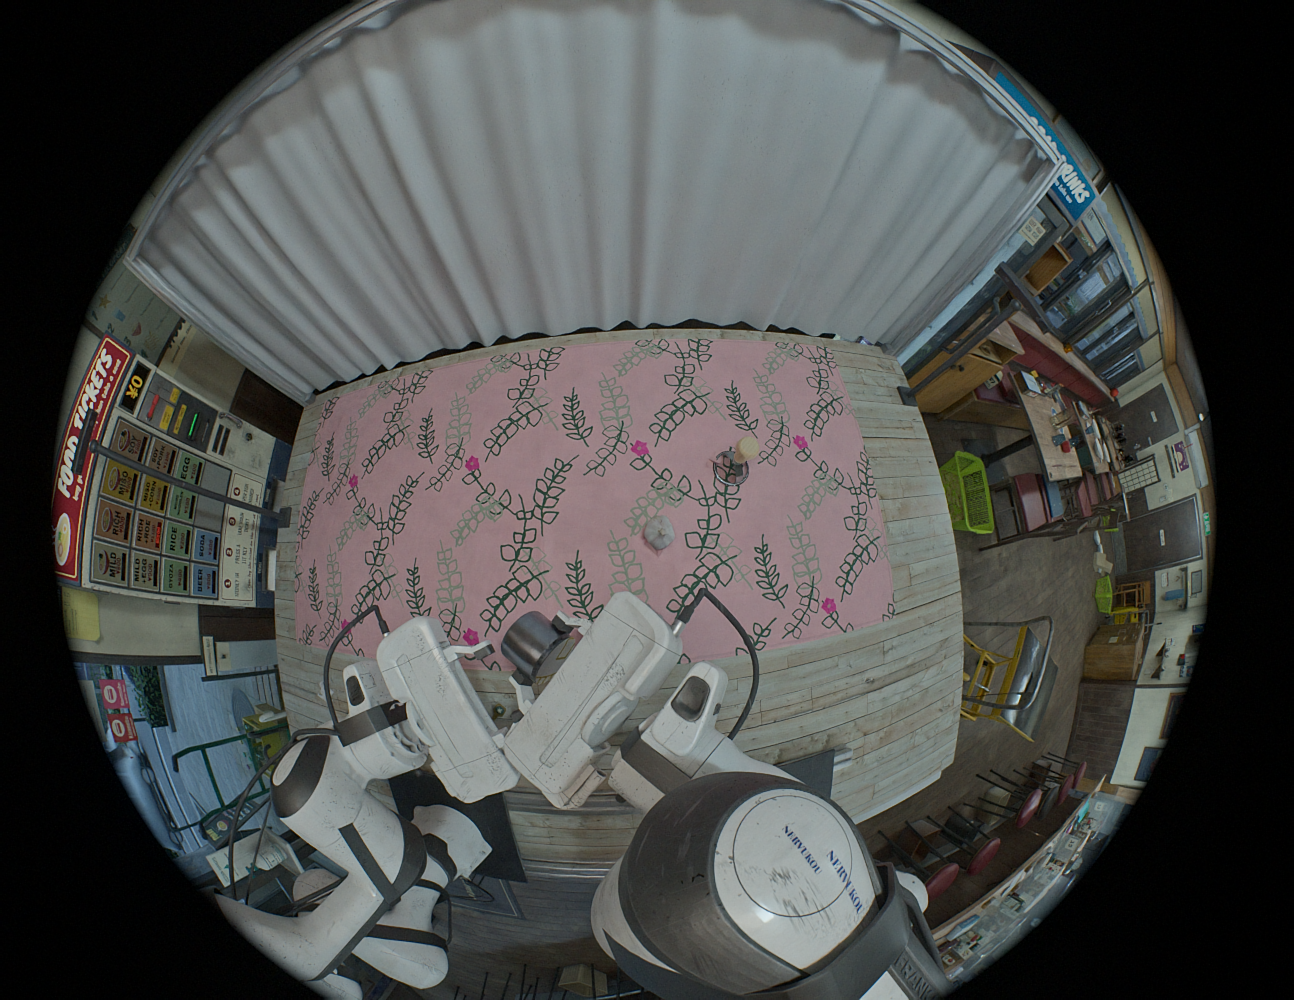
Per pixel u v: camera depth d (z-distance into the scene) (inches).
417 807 16.10
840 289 22.46
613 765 7.82
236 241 6.65
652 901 2.06
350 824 5.00
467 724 9.74
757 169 13.24
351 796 5.94
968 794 39.29
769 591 23.04
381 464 25.21
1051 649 48.27
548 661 10.91
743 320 29.16
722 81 7.17
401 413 26.48
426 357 31.22
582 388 26.91
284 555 22.82
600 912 3.13
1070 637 48.11
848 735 19.98
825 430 26.36
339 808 5.10
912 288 20.61
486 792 8.86
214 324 10.75
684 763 6.74
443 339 26.78
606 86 7.75
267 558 28.25
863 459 25.78
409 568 23.05
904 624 22.20
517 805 17.36
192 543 14.42
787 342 28.78
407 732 9.77
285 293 14.02
